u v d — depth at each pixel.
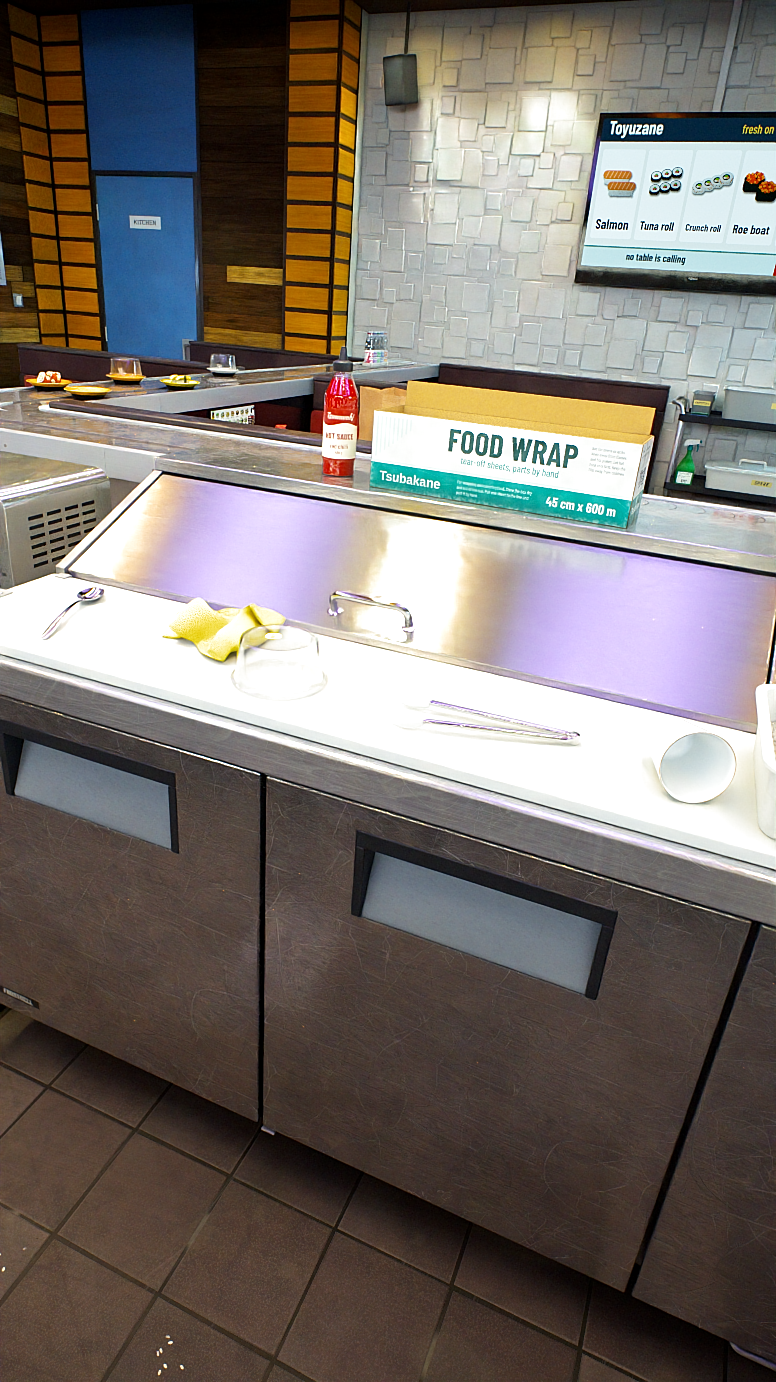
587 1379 1.192
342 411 1.535
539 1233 1.182
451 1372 1.188
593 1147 1.075
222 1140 1.488
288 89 4.990
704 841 0.853
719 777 0.913
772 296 4.704
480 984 1.047
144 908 1.261
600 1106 1.044
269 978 1.206
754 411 4.553
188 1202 1.382
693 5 4.360
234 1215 1.368
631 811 0.883
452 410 1.539
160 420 2.303
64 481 1.649
